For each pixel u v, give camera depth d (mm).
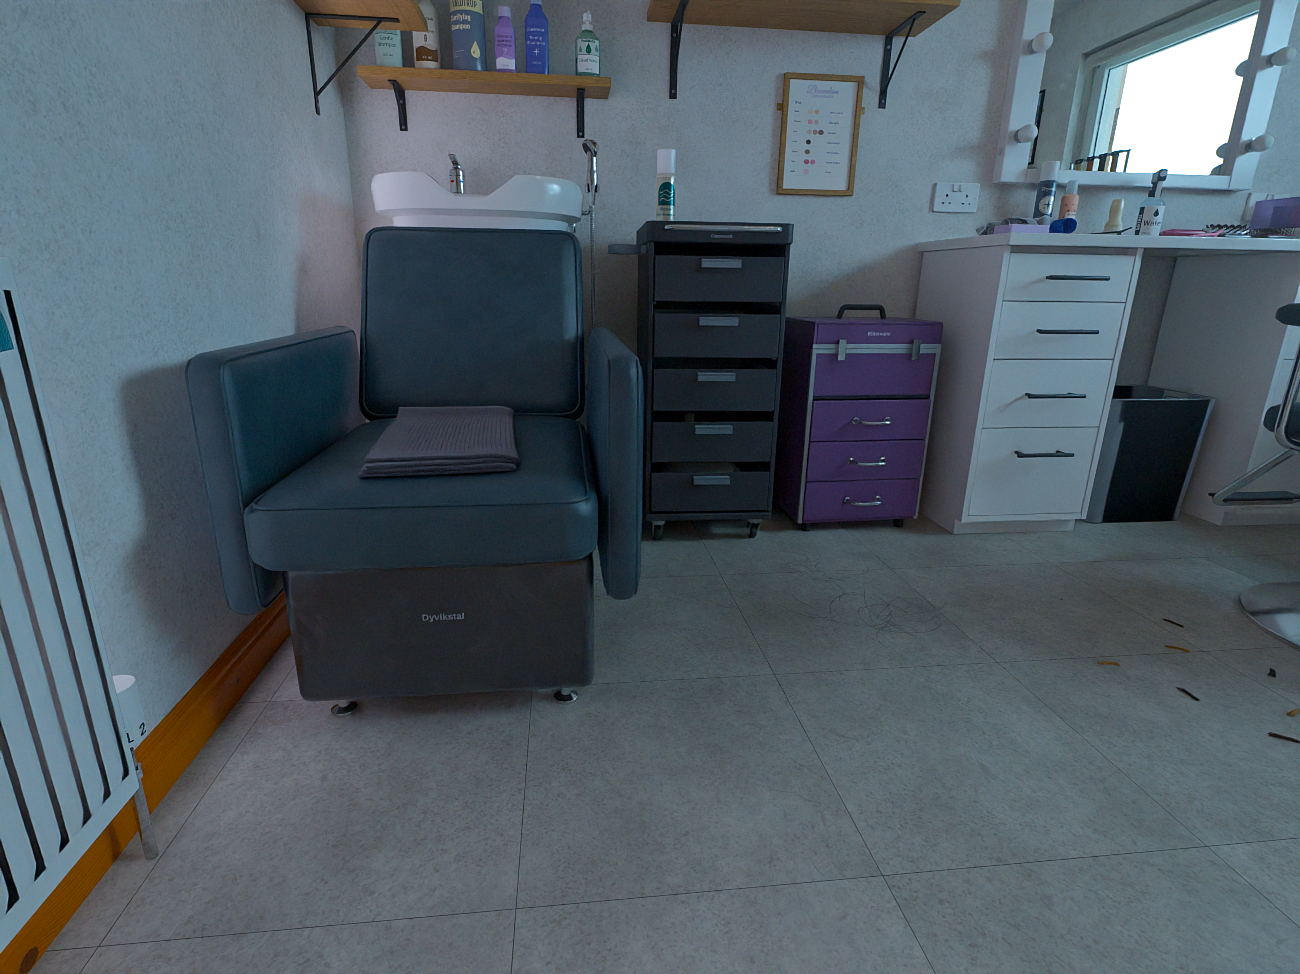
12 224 738
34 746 643
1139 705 1204
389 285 1464
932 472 2126
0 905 596
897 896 821
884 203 2117
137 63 963
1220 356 2113
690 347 1742
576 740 1092
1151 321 2335
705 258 1681
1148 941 769
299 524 898
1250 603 1570
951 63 2022
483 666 1101
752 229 1625
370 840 892
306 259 1584
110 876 833
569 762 1042
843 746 1087
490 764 1035
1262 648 1402
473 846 885
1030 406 1898
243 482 958
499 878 838
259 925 773
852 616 1513
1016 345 1841
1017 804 970
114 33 914
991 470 1942
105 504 877
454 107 1906
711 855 876
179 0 1073
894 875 850
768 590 1636
